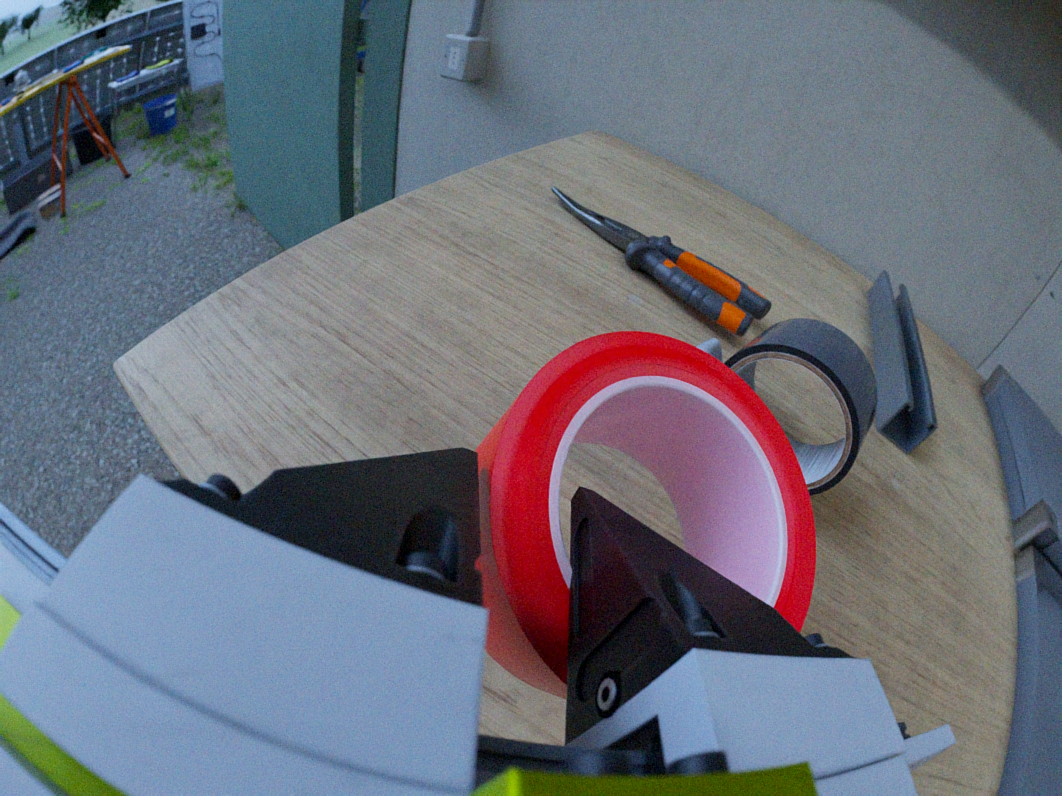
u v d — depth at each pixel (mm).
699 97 534
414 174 905
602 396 121
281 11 801
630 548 83
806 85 439
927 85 333
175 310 1246
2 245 1209
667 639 56
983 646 203
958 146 353
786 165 527
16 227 1292
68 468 817
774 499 132
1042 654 195
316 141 988
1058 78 173
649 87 562
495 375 270
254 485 194
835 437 303
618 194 476
